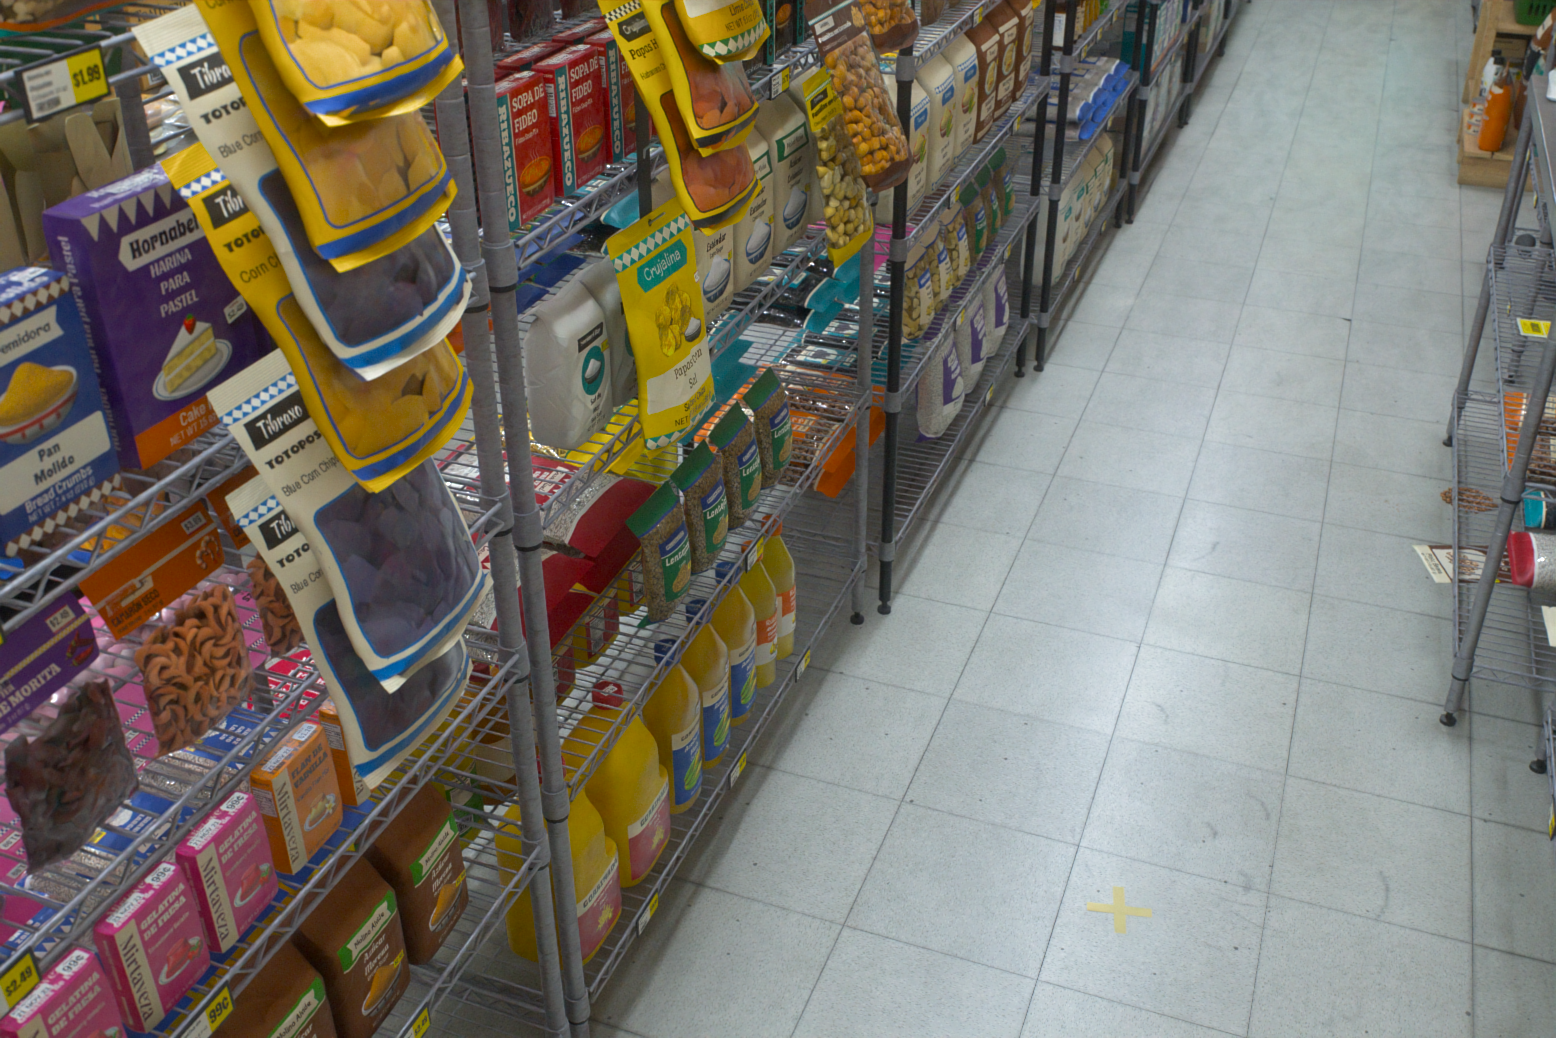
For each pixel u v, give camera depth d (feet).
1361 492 11.371
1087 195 14.201
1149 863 7.986
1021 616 9.976
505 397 5.024
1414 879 7.864
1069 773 8.614
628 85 5.451
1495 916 7.631
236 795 4.126
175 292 3.478
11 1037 3.447
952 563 10.540
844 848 8.096
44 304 3.128
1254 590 10.228
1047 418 12.447
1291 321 14.155
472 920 6.906
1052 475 11.618
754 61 6.523
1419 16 25.205
